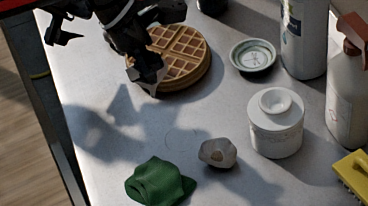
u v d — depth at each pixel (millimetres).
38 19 1484
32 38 2805
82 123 1250
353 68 988
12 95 1311
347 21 948
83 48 1394
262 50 1293
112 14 907
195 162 1146
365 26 934
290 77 1246
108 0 876
